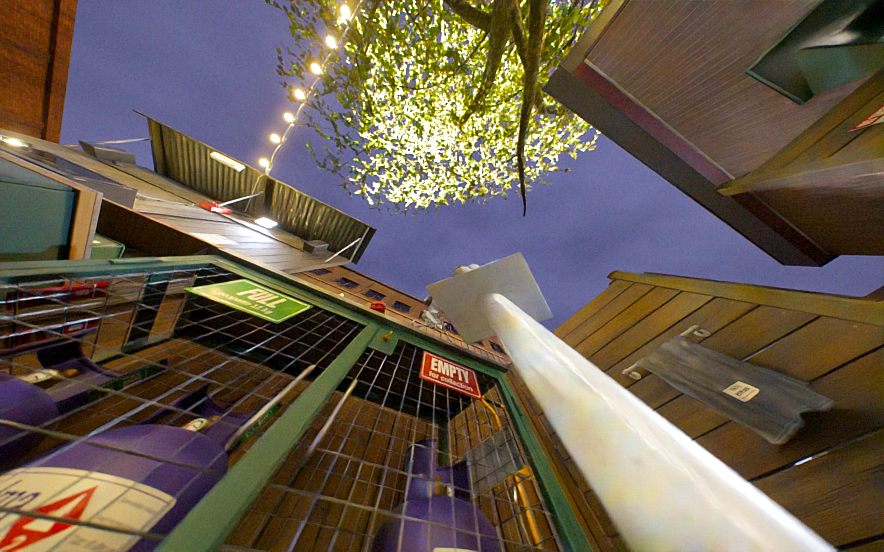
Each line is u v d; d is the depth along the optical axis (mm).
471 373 668
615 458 125
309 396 337
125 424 496
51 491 211
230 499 202
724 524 89
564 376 194
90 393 328
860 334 679
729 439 741
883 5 1171
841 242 3457
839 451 585
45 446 419
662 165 3453
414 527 339
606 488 121
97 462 241
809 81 1259
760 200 3446
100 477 231
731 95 2403
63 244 552
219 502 198
